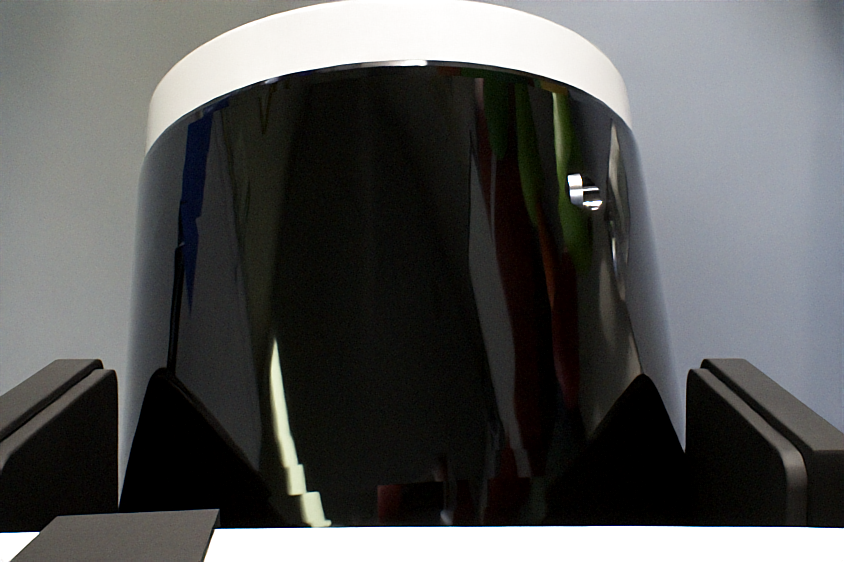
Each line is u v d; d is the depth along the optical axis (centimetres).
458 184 12.6
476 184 12.7
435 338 11.7
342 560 5.9
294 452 11.3
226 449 11.6
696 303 29.8
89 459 12.1
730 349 30.0
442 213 12.4
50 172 29.4
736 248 29.6
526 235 12.6
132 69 29.0
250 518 11.2
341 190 12.5
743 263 29.6
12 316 30.0
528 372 11.8
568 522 11.3
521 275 12.3
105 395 12.7
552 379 11.9
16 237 29.7
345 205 12.4
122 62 28.9
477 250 12.3
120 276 29.8
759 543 6.4
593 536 6.5
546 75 14.0
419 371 11.5
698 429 12.9
